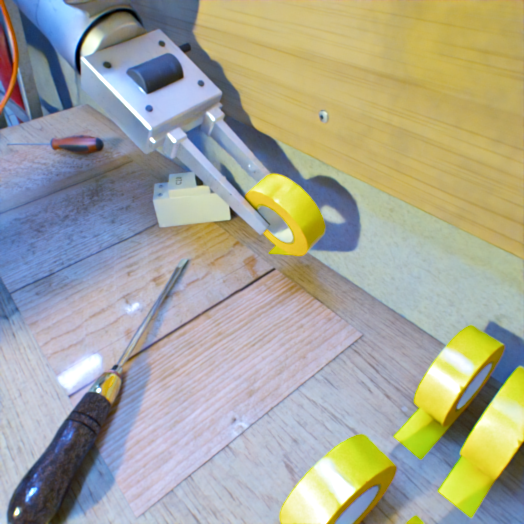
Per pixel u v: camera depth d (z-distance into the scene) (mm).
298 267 443
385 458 240
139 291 425
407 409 322
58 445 284
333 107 323
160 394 339
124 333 386
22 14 866
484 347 278
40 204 550
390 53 267
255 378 346
